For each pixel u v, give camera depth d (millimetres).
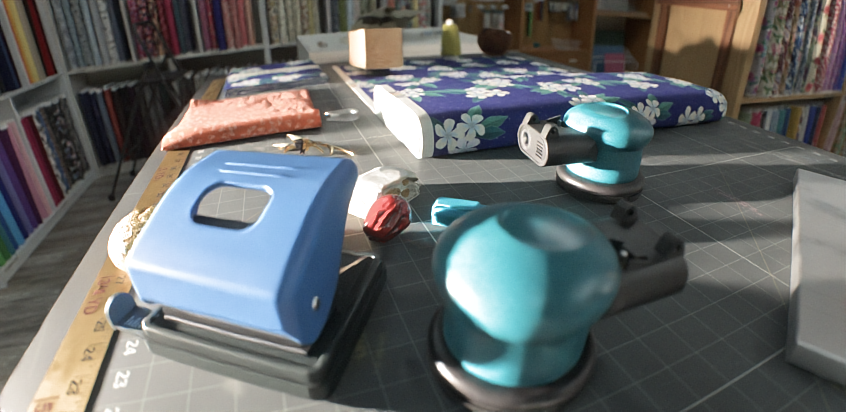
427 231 341
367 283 250
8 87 1839
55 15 2221
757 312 238
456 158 481
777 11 1635
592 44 3892
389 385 206
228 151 250
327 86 845
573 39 4121
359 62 943
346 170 226
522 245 172
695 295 258
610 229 216
